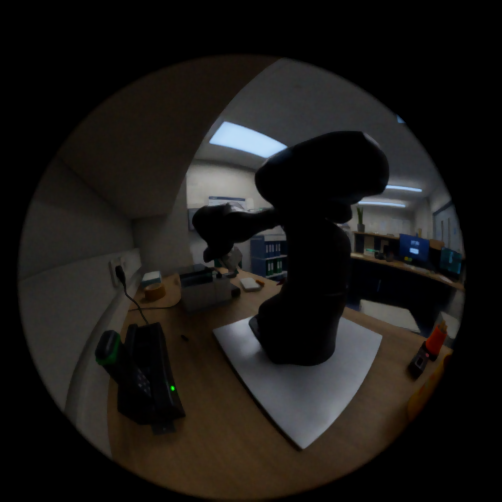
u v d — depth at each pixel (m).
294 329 0.194
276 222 0.379
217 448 0.074
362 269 1.780
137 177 0.244
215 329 0.327
